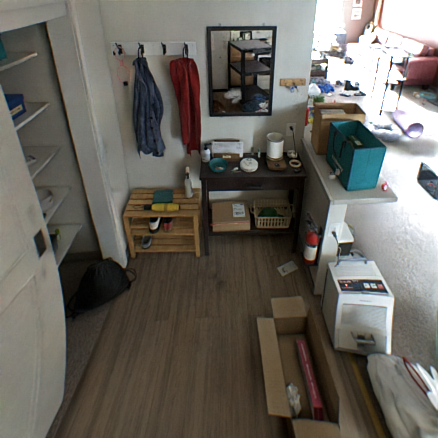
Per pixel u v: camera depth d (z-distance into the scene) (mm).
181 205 2279
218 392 1683
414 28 6257
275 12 1957
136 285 2138
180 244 2387
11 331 1271
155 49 2007
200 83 2130
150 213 2201
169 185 2466
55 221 2181
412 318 2013
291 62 2092
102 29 1953
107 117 2023
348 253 2172
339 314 1698
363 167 1706
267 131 2301
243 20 1970
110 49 2015
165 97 2163
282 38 2025
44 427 1657
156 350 1812
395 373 1576
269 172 2120
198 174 2434
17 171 1168
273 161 2193
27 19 1212
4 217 1122
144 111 2021
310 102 3095
